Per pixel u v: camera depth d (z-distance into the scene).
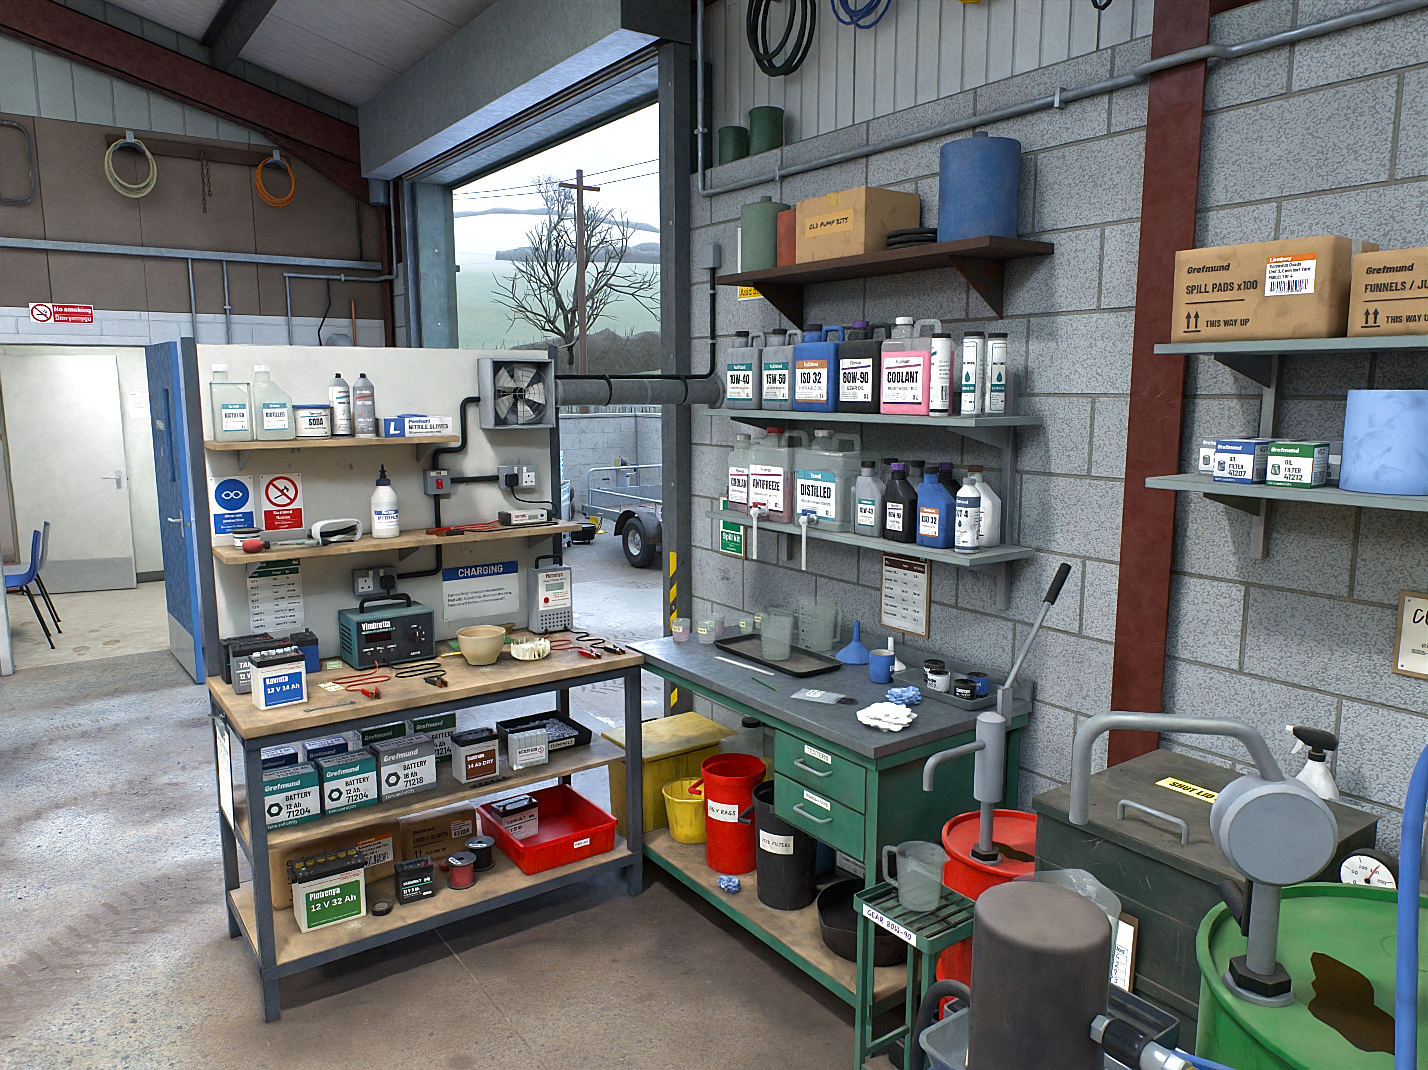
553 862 3.441
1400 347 1.835
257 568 3.255
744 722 3.825
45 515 8.694
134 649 6.955
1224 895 1.385
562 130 5.397
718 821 3.400
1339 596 2.250
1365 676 2.218
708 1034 2.830
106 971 3.140
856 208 3.011
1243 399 2.385
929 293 3.149
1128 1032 0.642
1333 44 2.159
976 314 3.006
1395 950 1.368
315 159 6.951
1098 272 2.664
